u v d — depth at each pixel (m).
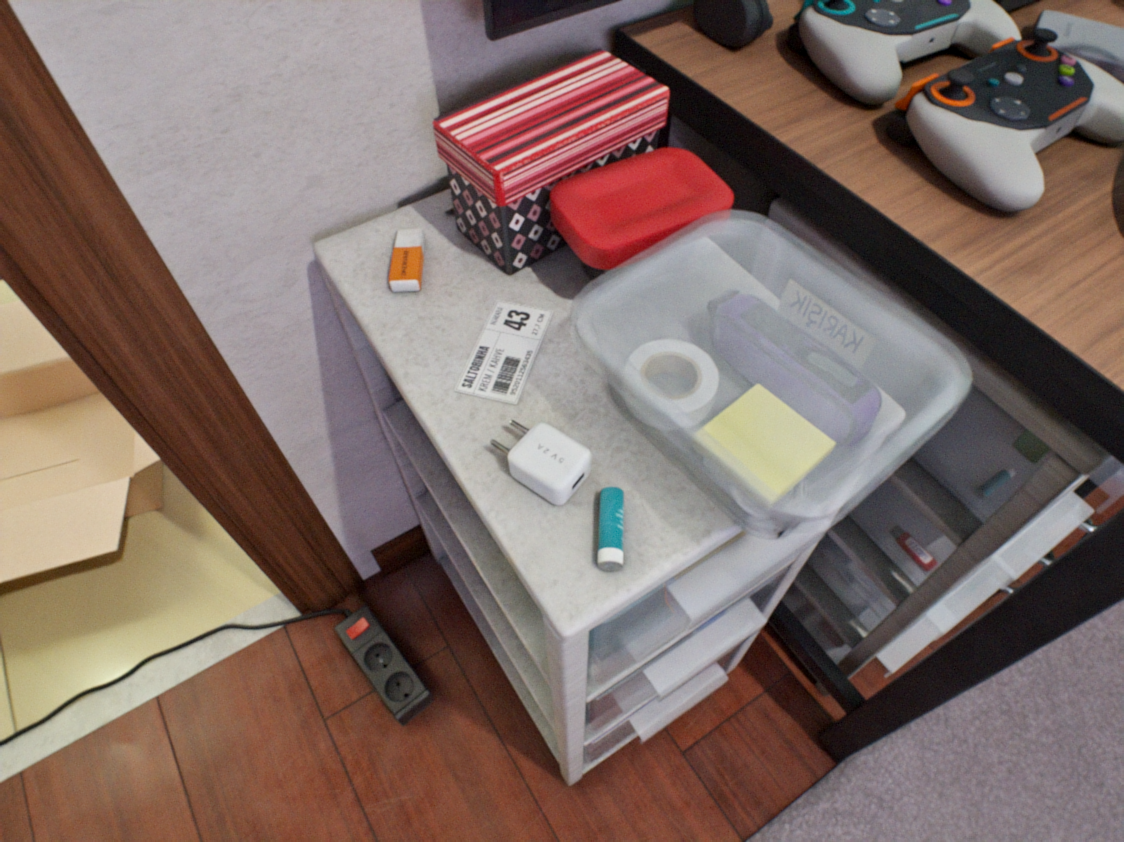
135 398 0.600
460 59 0.561
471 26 0.546
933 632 1.001
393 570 1.066
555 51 0.605
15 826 0.868
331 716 0.948
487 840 0.860
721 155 0.829
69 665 0.990
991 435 0.756
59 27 0.401
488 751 0.920
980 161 0.433
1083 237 0.437
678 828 0.864
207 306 0.591
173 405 0.625
